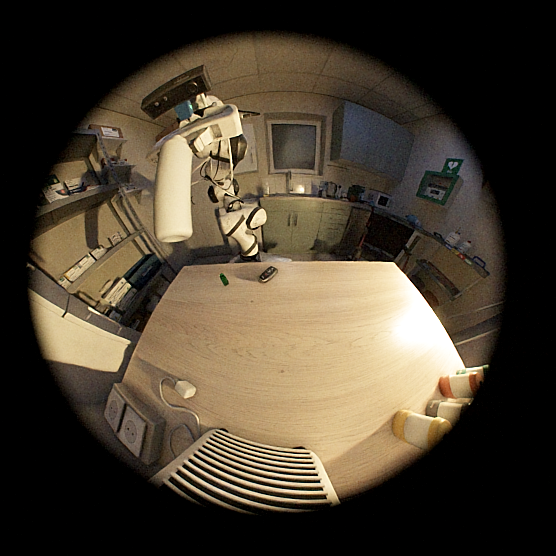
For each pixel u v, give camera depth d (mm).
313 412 103
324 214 1160
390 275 323
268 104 484
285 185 1341
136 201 596
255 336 236
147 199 725
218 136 91
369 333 195
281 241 1509
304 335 228
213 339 229
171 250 1263
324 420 86
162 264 877
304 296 309
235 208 489
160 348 190
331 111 447
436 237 338
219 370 175
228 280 379
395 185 791
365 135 455
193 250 1772
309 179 1233
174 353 189
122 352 139
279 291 330
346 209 1060
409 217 674
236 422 95
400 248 668
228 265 443
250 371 177
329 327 232
